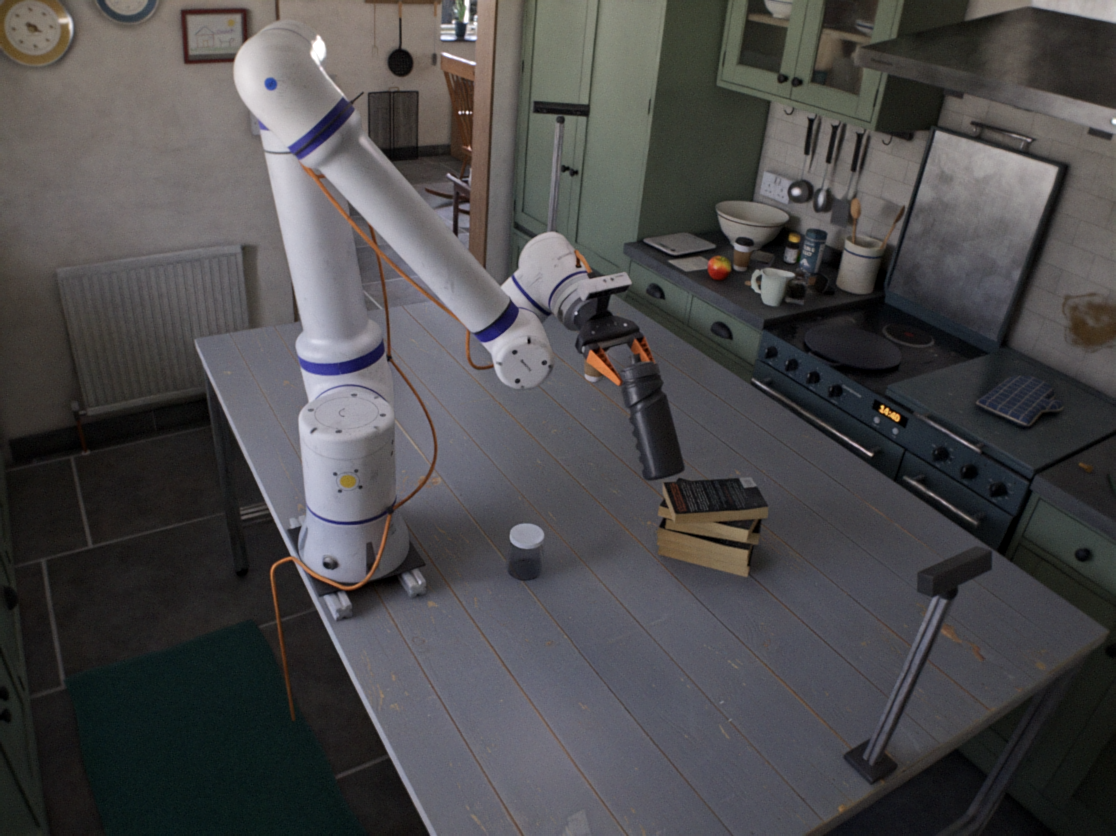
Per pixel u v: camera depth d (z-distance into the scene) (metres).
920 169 2.546
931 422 2.039
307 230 1.355
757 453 2.001
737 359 2.674
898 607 1.562
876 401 2.210
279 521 1.636
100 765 2.016
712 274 2.736
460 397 2.116
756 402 2.221
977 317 2.493
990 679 1.413
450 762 1.198
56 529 2.782
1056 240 2.282
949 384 2.214
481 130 3.581
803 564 1.654
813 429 2.122
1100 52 1.773
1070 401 2.194
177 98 2.816
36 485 2.979
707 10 2.726
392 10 6.726
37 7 2.440
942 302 2.585
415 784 1.161
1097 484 1.846
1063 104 1.749
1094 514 1.756
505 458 1.895
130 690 2.231
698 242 3.025
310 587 1.493
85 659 2.313
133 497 2.974
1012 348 2.475
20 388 2.981
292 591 2.641
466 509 1.722
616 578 1.576
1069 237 2.248
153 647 2.382
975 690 1.389
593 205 3.237
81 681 2.232
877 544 1.728
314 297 1.419
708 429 2.079
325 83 1.148
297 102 1.124
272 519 2.641
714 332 2.699
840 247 2.949
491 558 1.597
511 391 2.163
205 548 2.776
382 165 1.221
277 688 2.293
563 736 1.255
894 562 1.680
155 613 2.498
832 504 1.841
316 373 1.482
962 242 2.489
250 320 3.361
